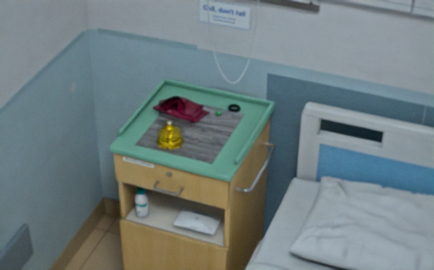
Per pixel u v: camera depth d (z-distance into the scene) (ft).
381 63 9.202
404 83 9.232
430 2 8.291
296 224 9.000
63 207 10.900
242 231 9.806
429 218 8.451
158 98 9.886
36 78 9.421
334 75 9.528
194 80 10.327
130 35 10.281
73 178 11.028
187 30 9.937
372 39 9.073
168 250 9.660
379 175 9.465
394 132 9.062
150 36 10.192
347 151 9.445
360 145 9.338
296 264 8.460
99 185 11.949
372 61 9.232
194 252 9.502
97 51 10.643
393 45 9.014
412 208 8.578
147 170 9.046
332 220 8.504
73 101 10.539
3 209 9.304
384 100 9.447
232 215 9.163
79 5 10.095
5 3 8.404
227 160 8.827
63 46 9.931
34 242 10.252
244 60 9.879
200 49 10.026
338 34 9.202
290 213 9.163
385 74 9.262
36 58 9.340
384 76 9.281
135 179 9.200
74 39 10.151
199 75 10.254
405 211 8.569
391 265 8.021
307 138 9.559
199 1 9.627
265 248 8.668
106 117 11.241
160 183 9.081
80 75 10.574
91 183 11.652
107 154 11.637
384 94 9.415
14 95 9.008
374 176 9.500
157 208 9.902
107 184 11.987
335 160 9.581
